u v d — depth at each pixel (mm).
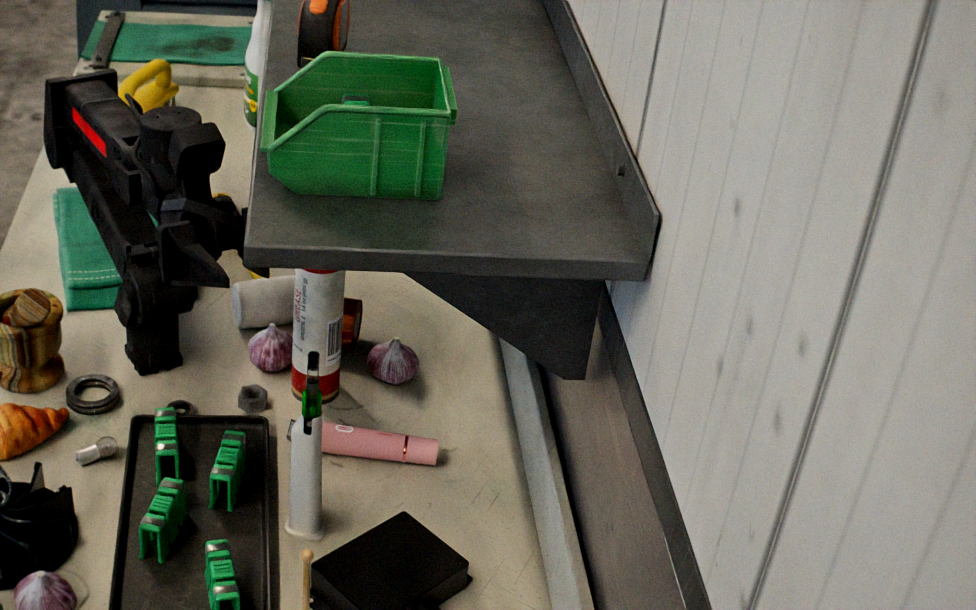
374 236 954
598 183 1071
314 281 1349
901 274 571
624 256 975
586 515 1168
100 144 1384
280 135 1037
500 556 1270
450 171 1056
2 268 1580
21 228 1664
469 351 1560
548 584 1236
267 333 1462
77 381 1390
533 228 994
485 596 1221
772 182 737
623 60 1092
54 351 1376
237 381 1452
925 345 546
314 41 1177
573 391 1242
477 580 1238
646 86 1016
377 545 1211
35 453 1302
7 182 3530
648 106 1009
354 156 982
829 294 651
